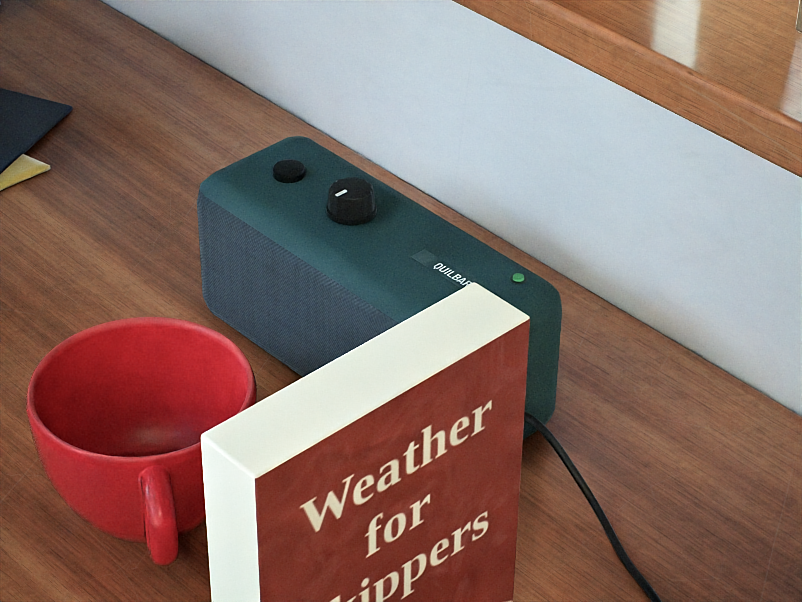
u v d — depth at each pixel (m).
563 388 0.973
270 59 1.173
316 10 1.119
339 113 1.144
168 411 0.925
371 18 1.085
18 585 0.862
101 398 0.916
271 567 0.673
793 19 0.654
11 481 0.915
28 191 1.105
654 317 1.013
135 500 0.843
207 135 1.153
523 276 0.900
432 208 1.096
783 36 0.645
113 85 1.197
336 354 0.931
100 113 1.171
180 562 0.874
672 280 0.992
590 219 1.019
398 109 1.101
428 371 0.688
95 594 0.858
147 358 0.916
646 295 1.011
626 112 0.966
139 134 1.153
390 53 1.085
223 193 0.959
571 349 0.997
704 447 0.939
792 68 0.628
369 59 1.101
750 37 0.644
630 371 0.984
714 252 0.961
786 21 0.652
